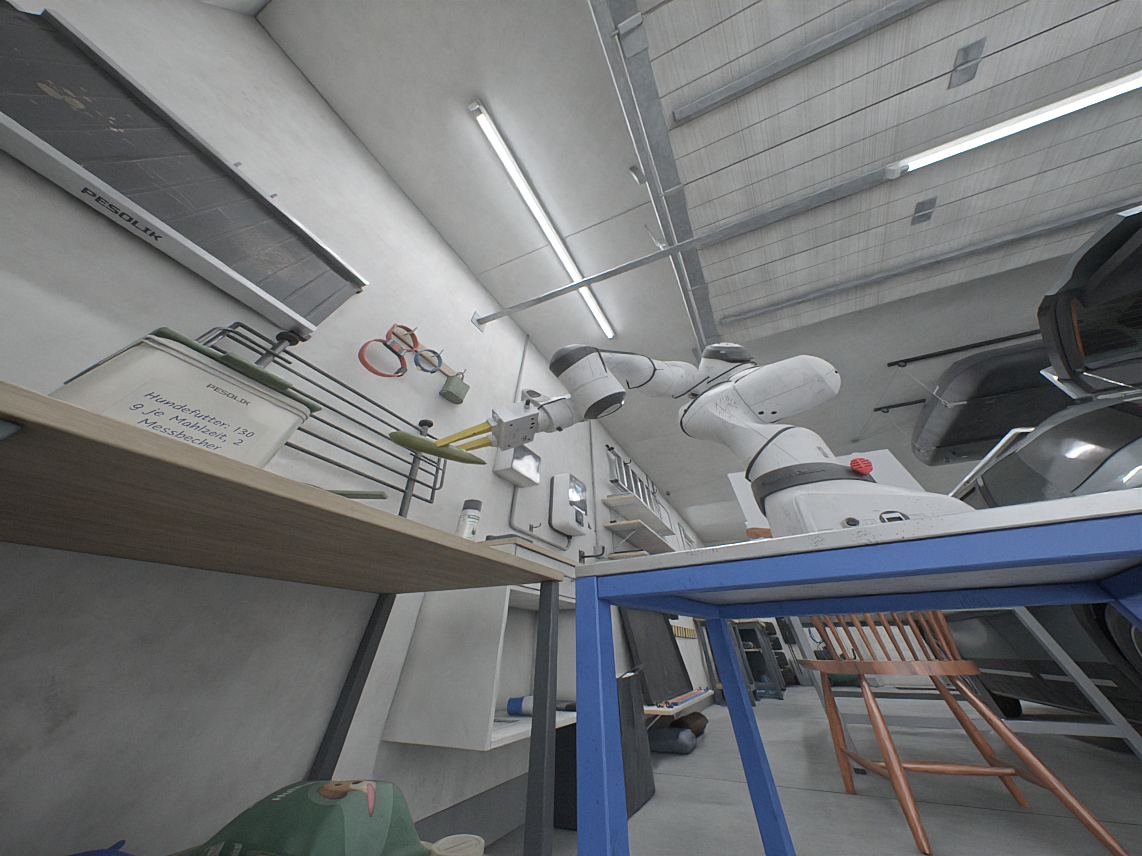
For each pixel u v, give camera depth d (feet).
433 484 3.586
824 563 0.850
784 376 1.731
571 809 3.260
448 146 5.081
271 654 2.174
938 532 0.771
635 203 5.735
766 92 4.012
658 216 5.034
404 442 1.969
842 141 4.400
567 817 3.237
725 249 5.575
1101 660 4.716
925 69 3.858
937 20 3.559
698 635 12.495
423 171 5.343
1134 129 4.310
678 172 4.678
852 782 4.023
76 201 2.136
